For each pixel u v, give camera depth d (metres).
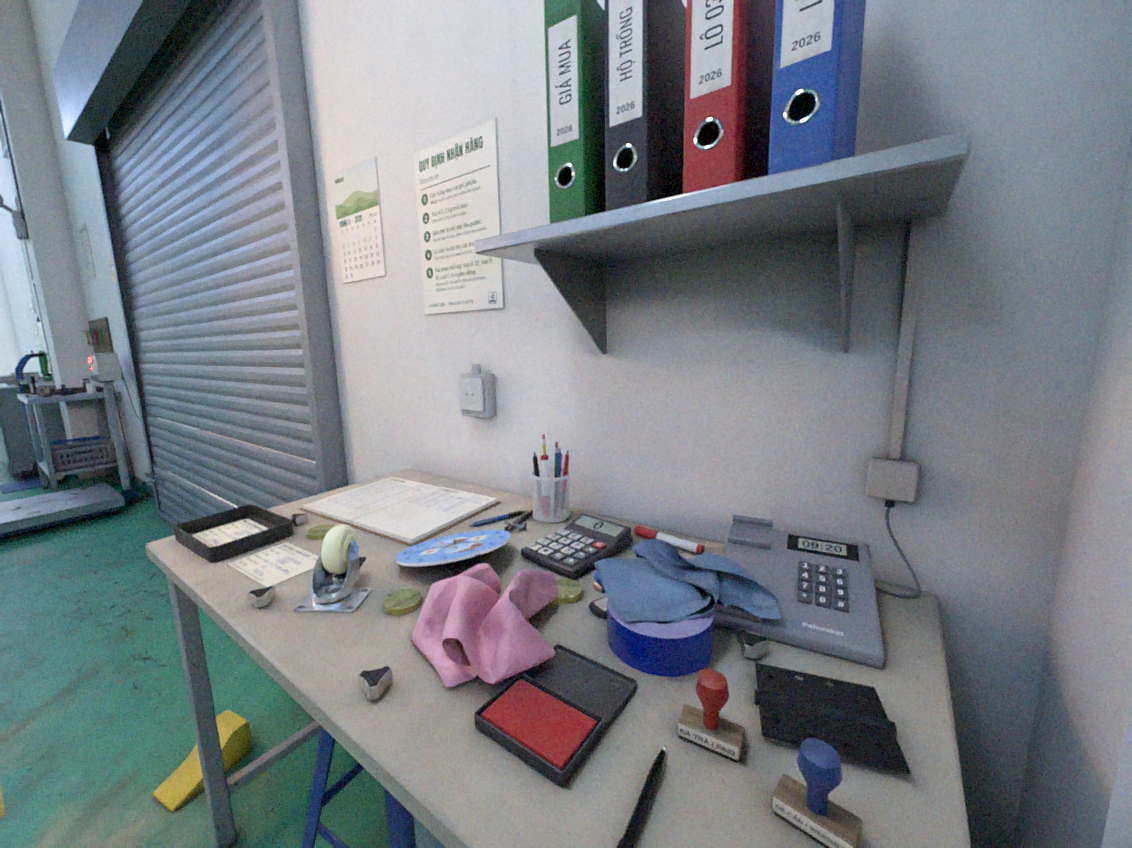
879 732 0.427
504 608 0.527
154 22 1.806
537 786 0.397
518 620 0.520
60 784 1.224
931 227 0.622
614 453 0.981
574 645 0.577
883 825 0.357
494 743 0.440
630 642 0.531
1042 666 0.620
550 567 0.761
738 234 0.689
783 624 0.572
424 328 1.302
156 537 2.831
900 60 0.616
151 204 2.499
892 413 0.670
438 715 0.476
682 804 0.378
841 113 0.493
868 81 0.639
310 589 0.731
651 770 0.397
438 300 1.242
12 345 8.242
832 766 0.336
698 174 0.550
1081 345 0.556
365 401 1.546
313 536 0.917
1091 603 0.497
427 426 1.361
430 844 0.433
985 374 0.612
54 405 4.368
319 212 1.545
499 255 0.797
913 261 0.630
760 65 0.587
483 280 1.131
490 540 0.798
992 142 0.576
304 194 1.498
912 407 0.663
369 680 0.502
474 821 0.369
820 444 0.742
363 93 1.311
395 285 1.353
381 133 1.289
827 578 0.619
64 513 3.014
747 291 0.774
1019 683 0.637
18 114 3.737
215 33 1.765
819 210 0.566
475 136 1.078
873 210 0.574
